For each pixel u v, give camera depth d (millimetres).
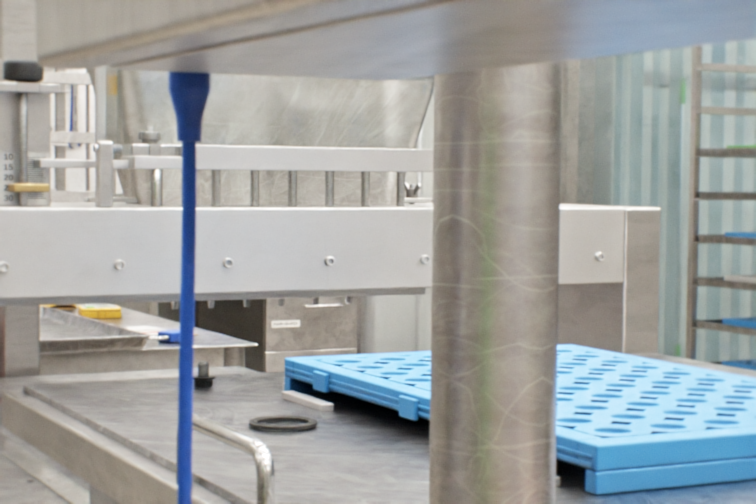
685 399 1093
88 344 2517
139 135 1521
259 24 337
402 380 1171
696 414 1018
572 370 1242
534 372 566
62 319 2973
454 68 468
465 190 563
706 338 7373
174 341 2673
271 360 5552
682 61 7229
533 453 568
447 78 567
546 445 573
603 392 1117
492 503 565
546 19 320
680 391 1126
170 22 369
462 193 563
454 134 565
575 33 350
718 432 946
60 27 457
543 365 569
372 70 481
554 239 572
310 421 1136
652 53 7151
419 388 1128
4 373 2229
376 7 300
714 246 7367
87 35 432
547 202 567
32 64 1453
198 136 527
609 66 6880
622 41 370
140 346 2561
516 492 566
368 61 443
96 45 426
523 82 558
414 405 1091
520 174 560
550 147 567
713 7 294
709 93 7308
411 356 1327
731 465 942
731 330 4823
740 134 7403
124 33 402
